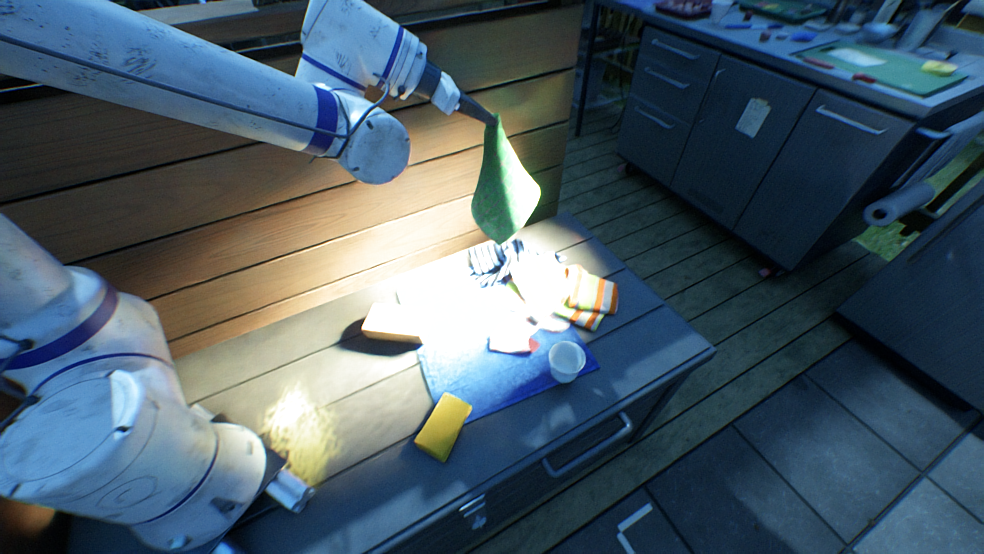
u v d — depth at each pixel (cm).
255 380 85.8
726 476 128.2
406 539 66.1
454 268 108.1
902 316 141.1
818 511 121.0
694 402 145.4
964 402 138.1
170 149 70.0
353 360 88.8
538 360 87.6
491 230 88.3
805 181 150.2
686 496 124.4
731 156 173.2
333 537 65.7
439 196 106.7
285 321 96.6
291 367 87.9
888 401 144.6
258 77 41.1
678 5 177.3
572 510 122.2
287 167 82.0
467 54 84.6
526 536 117.7
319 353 90.2
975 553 113.2
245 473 64.5
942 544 114.8
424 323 89.0
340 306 99.6
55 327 49.7
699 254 198.6
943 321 131.3
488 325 94.3
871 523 118.3
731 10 181.4
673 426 139.5
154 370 57.1
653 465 130.8
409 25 81.7
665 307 97.7
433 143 95.0
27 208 65.8
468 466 73.0
